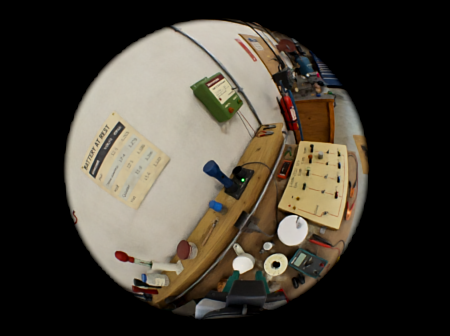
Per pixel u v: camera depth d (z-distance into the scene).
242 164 0.515
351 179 0.200
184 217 0.447
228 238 0.404
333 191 0.240
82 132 0.139
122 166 0.269
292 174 0.425
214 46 0.340
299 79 0.965
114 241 0.246
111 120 0.213
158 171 0.349
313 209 0.275
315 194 0.299
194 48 0.291
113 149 0.240
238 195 0.404
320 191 0.287
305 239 0.259
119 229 0.269
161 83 0.283
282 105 0.779
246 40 0.431
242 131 0.568
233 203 0.410
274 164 0.523
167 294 0.231
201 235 0.404
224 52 0.386
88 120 0.147
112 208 0.254
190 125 0.393
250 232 0.411
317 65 0.872
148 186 0.334
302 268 0.171
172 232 0.420
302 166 0.405
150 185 0.338
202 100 0.377
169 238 0.413
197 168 0.447
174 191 0.402
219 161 0.509
